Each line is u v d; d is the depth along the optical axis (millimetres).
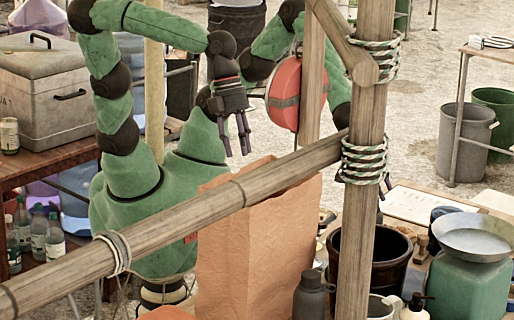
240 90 2053
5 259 3060
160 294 2678
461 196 4672
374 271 2009
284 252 2039
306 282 1909
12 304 801
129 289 3657
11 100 3129
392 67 1122
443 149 4813
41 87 3054
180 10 8008
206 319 2086
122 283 3701
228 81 2049
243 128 2054
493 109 4963
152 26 2060
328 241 2081
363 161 1168
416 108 5906
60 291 844
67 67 3119
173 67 4989
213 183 2017
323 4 1312
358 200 1189
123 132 2332
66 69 3118
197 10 8037
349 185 1191
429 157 5141
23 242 3474
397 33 1136
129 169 2375
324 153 1162
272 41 2489
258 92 6037
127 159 2377
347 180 1178
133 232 922
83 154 3248
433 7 8634
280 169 1099
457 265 2052
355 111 1153
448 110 4928
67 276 849
